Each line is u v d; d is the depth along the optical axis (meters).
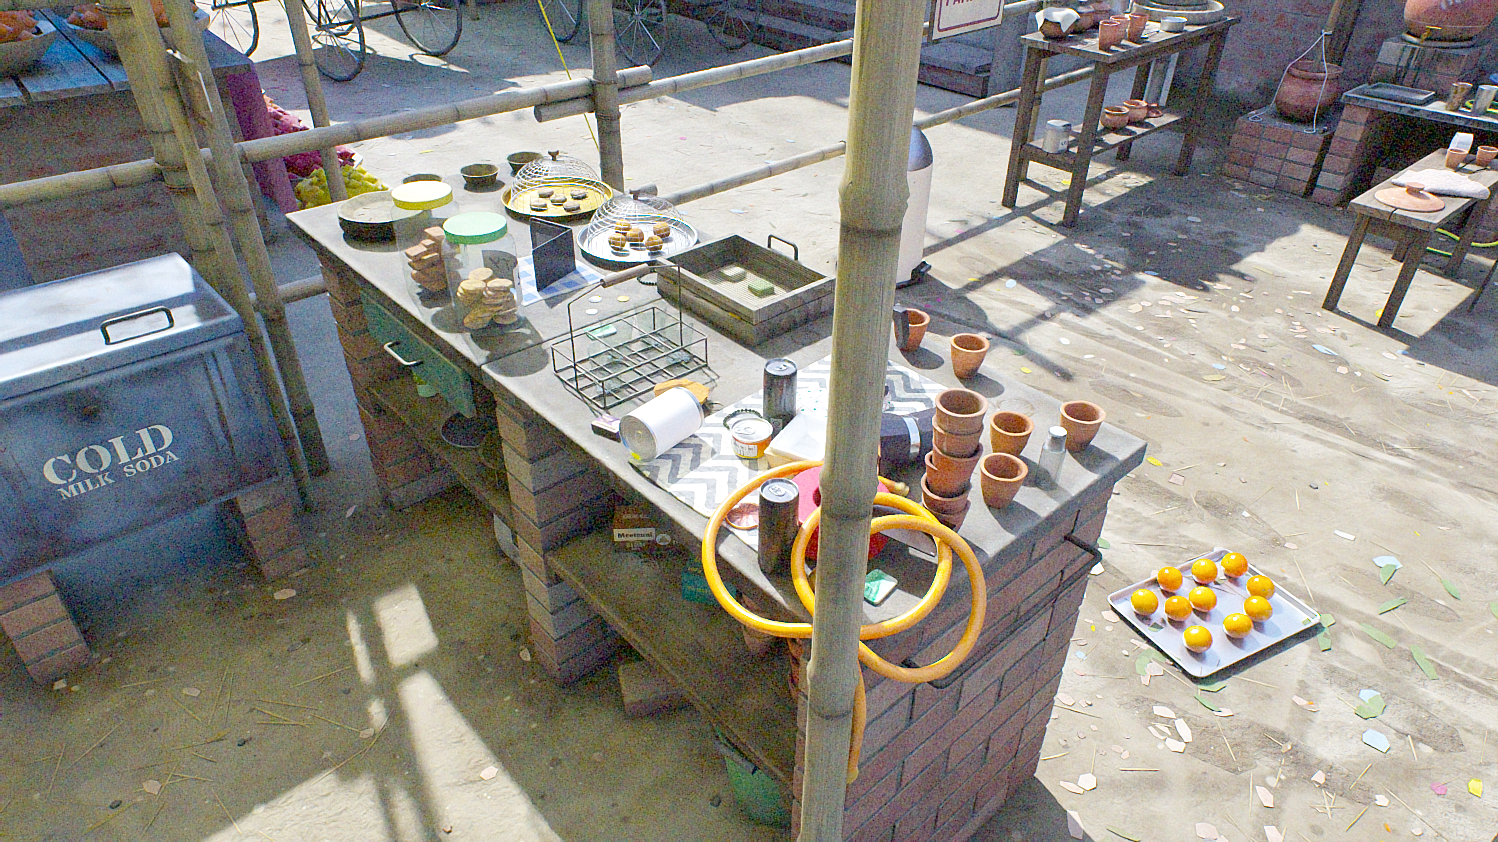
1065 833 1.936
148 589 2.471
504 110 2.985
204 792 1.992
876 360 0.865
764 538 1.261
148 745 2.085
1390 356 3.537
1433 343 3.624
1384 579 2.558
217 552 2.587
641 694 2.118
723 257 2.062
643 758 2.065
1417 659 2.331
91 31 3.541
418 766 2.044
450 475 2.799
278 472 2.346
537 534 1.956
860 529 0.976
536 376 1.709
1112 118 4.670
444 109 2.859
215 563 2.552
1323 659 2.329
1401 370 3.459
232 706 2.170
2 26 3.362
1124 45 4.168
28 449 1.968
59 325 2.074
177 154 2.375
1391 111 4.403
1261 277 4.083
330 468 2.892
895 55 0.716
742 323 1.805
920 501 1.430
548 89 3.058
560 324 1.870
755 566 1.308
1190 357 3.519
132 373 2.034
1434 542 2.689
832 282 1.883
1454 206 3.526
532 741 2.097
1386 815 1.987
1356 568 2.595
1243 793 2.020
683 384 1.651
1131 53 4.129
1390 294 3.658
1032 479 1.478
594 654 2.235
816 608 1.058
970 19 4.217
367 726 2.127
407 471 2.693
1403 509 2.808
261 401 2.241
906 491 1.419
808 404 1.589
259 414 2.252
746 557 1.322
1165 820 1.965
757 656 1.746
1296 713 2.194
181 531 2.656
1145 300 3.896
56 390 1.958
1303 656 2.336
